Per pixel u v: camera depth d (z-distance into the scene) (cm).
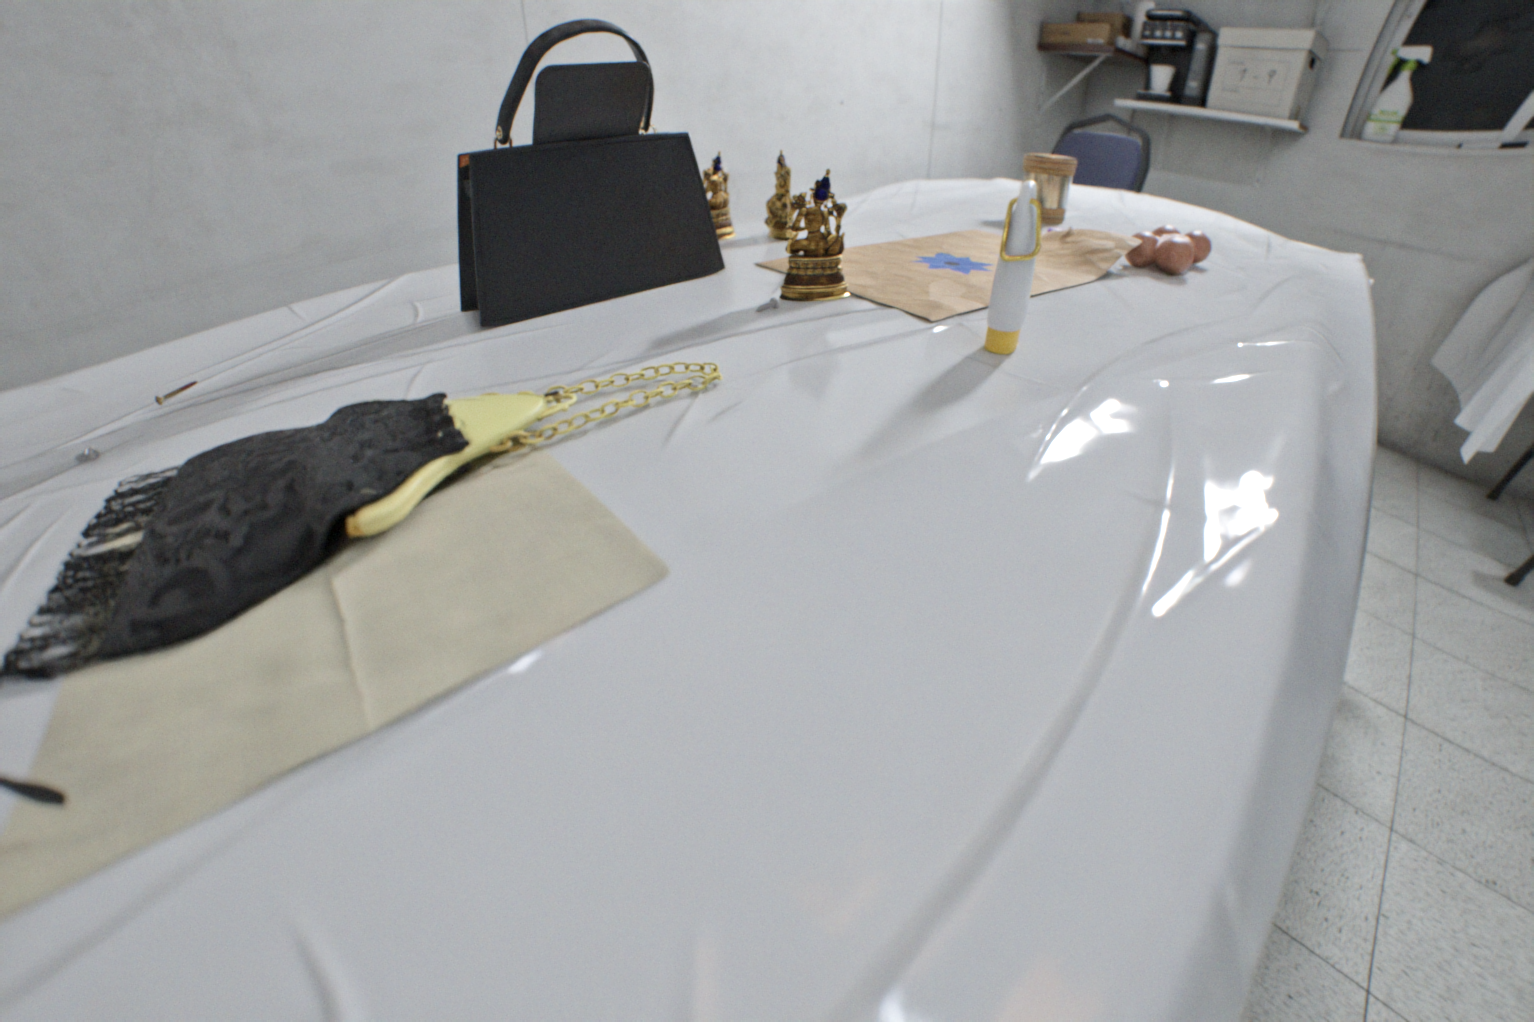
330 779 14.6
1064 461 27.5
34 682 16.7
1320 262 75.8
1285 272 65.0
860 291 51.0
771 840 13.6
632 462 28.3
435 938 11.6
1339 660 20.0
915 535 23.2
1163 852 11.5
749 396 34.0
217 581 19.9
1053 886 11.5
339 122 77.0
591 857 13.3
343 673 17.7
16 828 12.5
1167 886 10.8
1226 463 25.1
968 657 17.9
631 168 48.2
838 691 17.2
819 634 19.1
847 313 46.1
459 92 86.0
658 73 105.8
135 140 61.2
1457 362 138.5
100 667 17.3
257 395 37.5
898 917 11.7
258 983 10.3
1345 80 144.5
